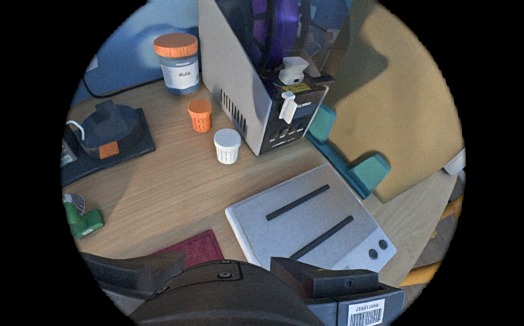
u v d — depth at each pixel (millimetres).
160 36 316
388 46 215
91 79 321
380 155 287
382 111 259
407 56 200
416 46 183
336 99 320
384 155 281
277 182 309
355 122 305
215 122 364
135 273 59
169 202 256
